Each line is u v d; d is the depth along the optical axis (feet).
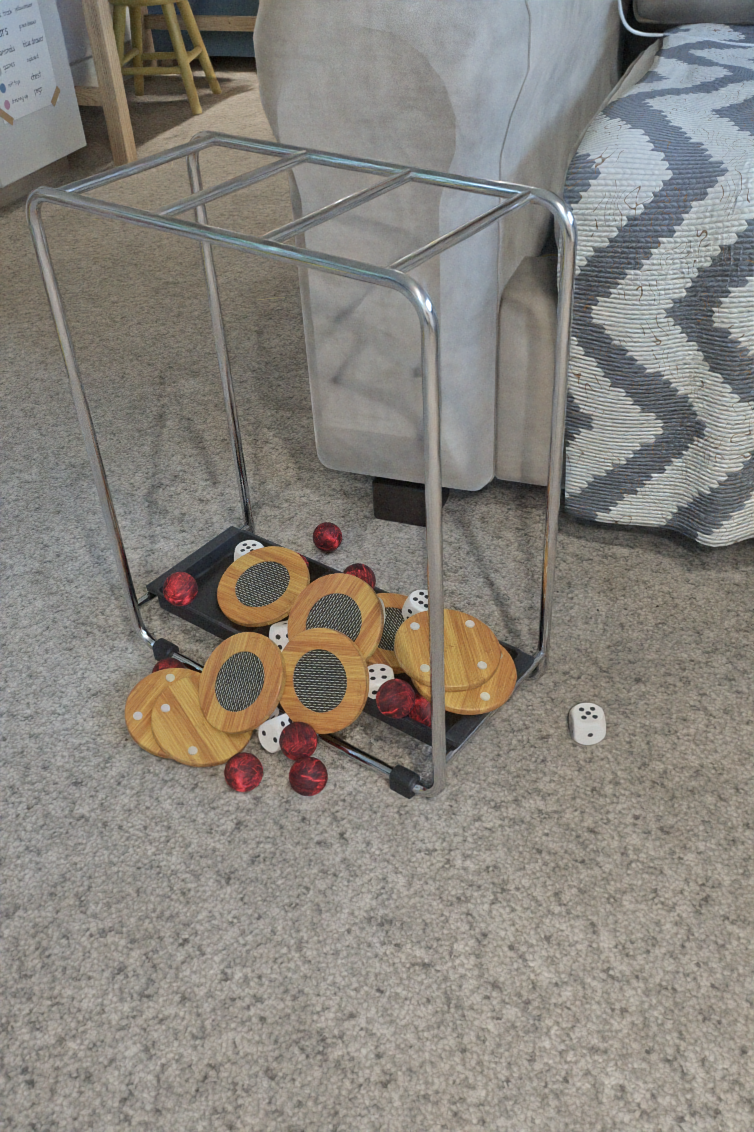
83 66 10.346
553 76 3.741
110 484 4.578
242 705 3.219
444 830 2.990
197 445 4.816
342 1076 2.436
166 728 3.240
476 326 3.528
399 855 2.928
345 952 2.693
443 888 2.835
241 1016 2.566
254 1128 2.352
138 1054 2.502
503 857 2.907
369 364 3.635
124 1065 2.482
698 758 3.164
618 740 3.237
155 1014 2.581
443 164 3.125
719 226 3.085
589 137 3.350
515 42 3.011
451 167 3.126
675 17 4.367
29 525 4.347
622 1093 2.377
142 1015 2.581
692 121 3.293
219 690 3.285
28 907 2.847
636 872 2.848
